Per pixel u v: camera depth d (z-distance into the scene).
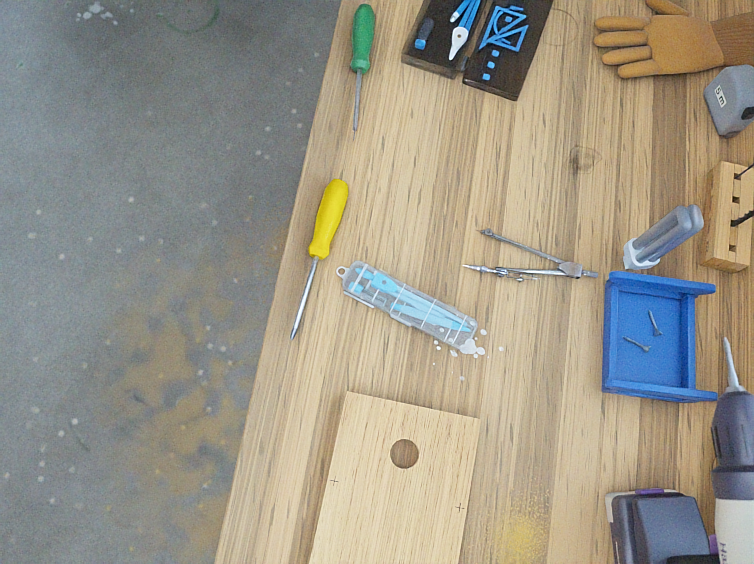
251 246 1.662
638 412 0.666
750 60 0.782
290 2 1.891
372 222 0.723
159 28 1.856
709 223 0.713
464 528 0.629
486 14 0.810
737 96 0.714
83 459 1.497
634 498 0.604
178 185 1.709
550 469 0.647
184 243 1.661
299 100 1.792
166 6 1.880
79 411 1.530
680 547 0.552
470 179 0.741
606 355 0.669
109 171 1.718
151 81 1.803
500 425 0.660
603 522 0.633
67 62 1.818
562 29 0.806
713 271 0.713
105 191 1.700
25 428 1.515
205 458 1.504
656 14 0.816
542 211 0.731
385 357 0.678
